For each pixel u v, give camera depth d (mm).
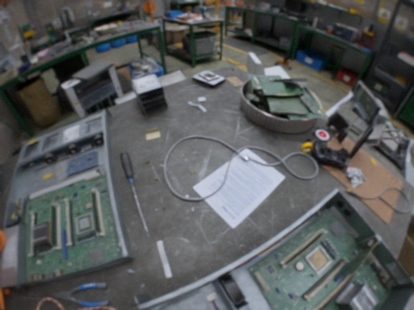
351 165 561
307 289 313
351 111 1445
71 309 270
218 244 413
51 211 412
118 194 506
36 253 343
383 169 539
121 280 342
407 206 421
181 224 450
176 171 567
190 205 488
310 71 3136
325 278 318
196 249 405
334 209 435
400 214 408
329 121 667
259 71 2113
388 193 466
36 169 547
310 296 295
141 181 540
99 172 550
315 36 3288
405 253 654
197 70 2999
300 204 478
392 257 268
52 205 430
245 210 474
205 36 2836
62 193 487
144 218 459
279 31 3969
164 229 440
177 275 360
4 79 1308
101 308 285
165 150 626
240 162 587
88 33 2169
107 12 5020
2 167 555
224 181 532
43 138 635
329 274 323
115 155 611
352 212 377
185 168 574
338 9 2395
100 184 517
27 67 1460
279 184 528
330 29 2734
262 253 385
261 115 671
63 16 4018
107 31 2078
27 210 437
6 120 1644
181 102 826
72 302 283
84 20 4721
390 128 1253
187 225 448
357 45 2331
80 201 473
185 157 605
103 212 455
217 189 514
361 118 1381
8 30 2000
